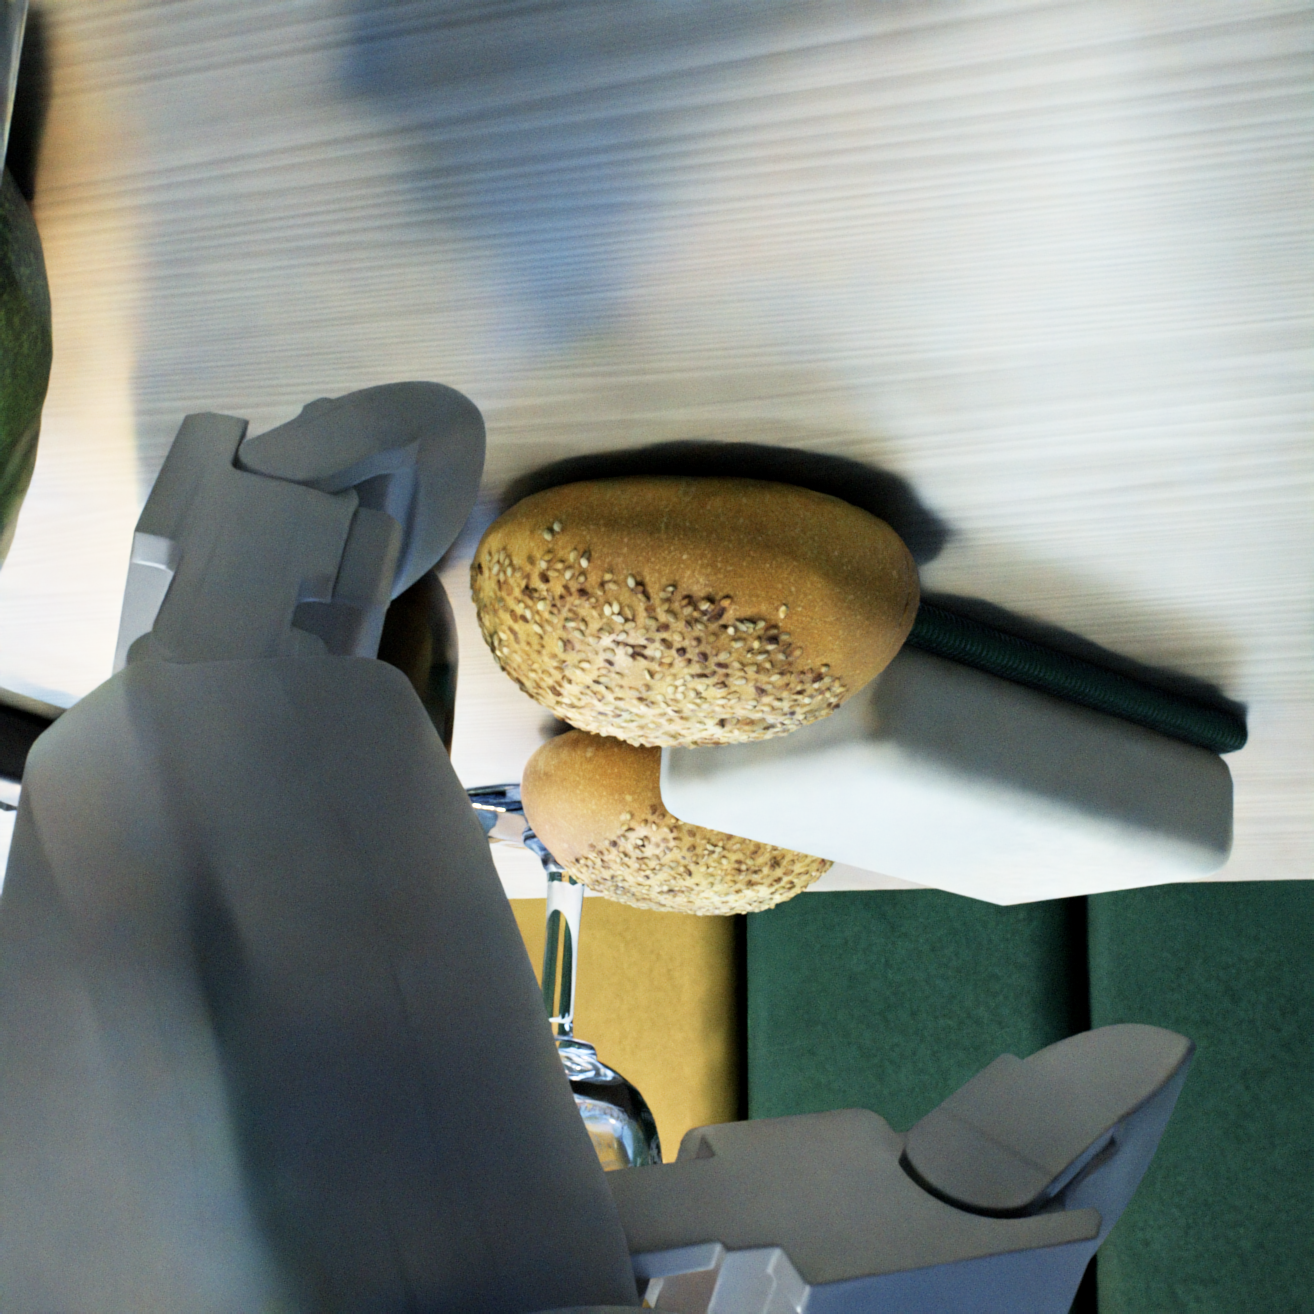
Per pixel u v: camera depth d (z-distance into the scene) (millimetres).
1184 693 516
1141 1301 1115
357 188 324
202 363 382
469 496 324
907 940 1180
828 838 508
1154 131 297
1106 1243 1129
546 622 410
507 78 294
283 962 208
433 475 308
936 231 325
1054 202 315
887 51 283
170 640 244
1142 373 364
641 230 330
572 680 417
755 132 303
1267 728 537
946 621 472
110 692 234
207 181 324
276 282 353
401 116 305
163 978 210
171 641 244
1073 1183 257
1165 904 1133
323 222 334
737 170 312
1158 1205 1117
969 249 329
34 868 235
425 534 310
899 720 461
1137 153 302
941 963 1172
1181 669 500
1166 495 409
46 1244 230
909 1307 235
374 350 373
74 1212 221
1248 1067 1109
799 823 497
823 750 470
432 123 306
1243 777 577
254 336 371
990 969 1162
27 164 323
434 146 311
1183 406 374
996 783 476
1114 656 495
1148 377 365
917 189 314
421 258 342
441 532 316
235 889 212
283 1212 198
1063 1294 245
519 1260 200
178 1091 205
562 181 318
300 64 294
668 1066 1221
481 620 430
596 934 1246
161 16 286
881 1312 234
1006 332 353
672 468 412
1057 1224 244
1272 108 290
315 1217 197
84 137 315
